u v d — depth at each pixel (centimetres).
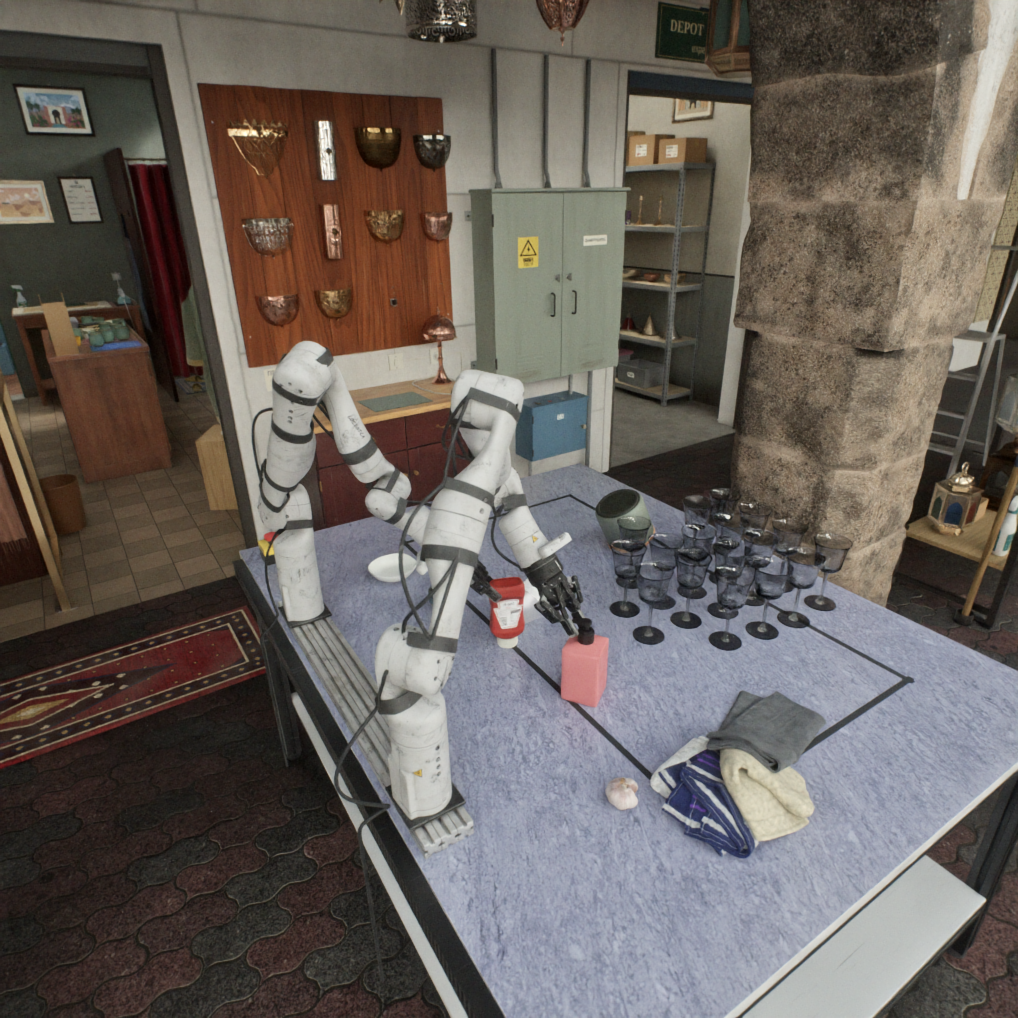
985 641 288.8
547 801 117.0
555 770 123.3
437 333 337.3
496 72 330.2
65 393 443.8
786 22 164.3
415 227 334.8
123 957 173.6
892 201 162.7
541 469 439.4
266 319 308.2
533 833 111.2
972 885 161.2
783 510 211.0
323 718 137.2
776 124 179.0
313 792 221.0
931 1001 161.0
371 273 330.4
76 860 199.8
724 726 131.6
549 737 130.9
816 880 102.8
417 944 151.5
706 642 157.8
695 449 513.3
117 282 692.9
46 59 246.3
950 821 112.4
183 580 346.7
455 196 343.4
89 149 644.1
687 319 616.8
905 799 116.2
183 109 268.1
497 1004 88.2
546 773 122.7
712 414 593.1
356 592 180.5
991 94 161.3
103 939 177.9
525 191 339.7
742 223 506.3
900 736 129.6
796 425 200.0
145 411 474.3
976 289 189.1
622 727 133.0
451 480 102.4
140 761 234.6
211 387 403.7
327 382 121.8
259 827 209.0
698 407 613.3
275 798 219.1
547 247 360.3
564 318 382.7
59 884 192.6
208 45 265.6
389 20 298.6
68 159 638.0
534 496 236.6
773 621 165.1
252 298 304.1
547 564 133.7
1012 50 159.7
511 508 134.6
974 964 168.5
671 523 215.3
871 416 185.1
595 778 121.5
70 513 394.6
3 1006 163.4
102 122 642.6
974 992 162.6
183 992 165.6
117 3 246.4
